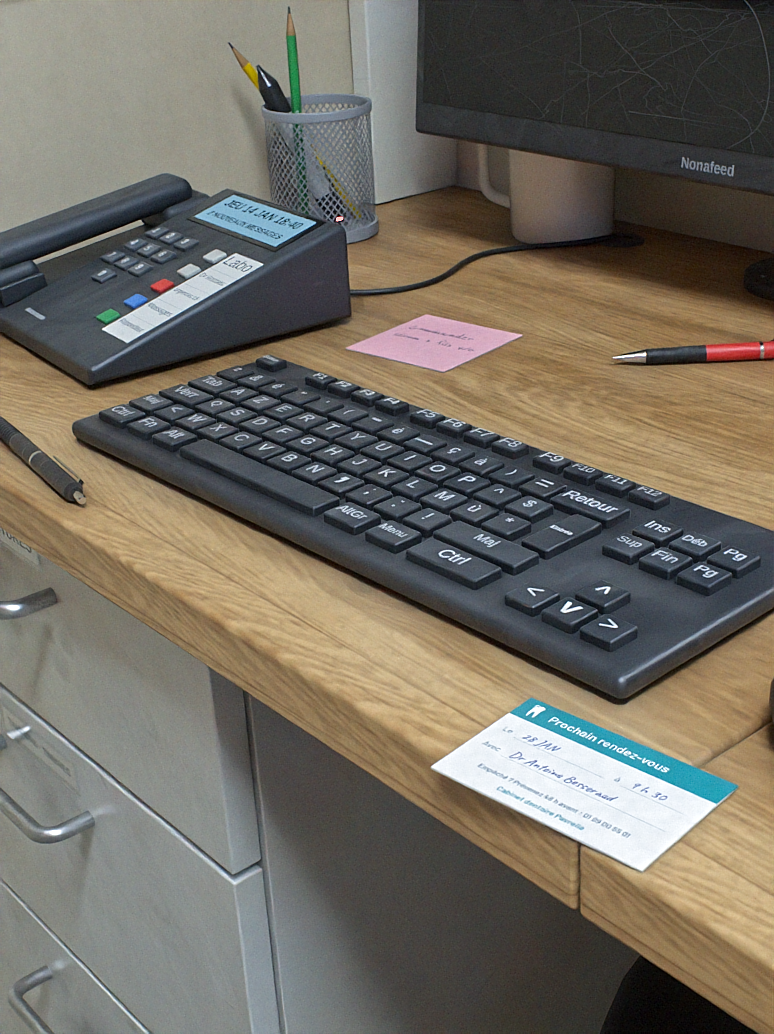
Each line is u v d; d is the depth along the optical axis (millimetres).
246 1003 767
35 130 1026
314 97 1130
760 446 727
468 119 993
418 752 514
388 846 797
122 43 1048
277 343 906
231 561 644
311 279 903
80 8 1020
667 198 1089
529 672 550
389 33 1162
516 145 964
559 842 467
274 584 623
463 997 885
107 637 756
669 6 845
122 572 656
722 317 907
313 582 623
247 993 763
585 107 911
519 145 962
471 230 1123
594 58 896
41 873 961
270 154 1121
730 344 833
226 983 779
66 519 692
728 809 470
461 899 854
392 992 838
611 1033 688
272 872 744
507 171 1209
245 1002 767
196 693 695
